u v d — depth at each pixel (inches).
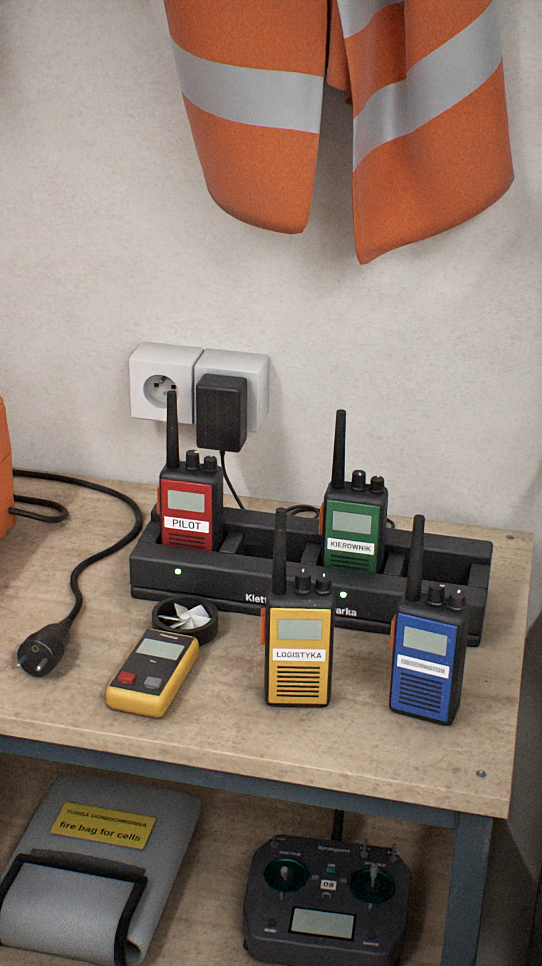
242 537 50.06
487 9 44.37
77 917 52.18
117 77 50.09
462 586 47.25
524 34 46.10
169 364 53.39
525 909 65.51
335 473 47.07
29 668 44.99
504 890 65.22
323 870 55.39
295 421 55.39
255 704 44.17
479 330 51.65
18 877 53.90
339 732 42.96
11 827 59.58
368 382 53.78
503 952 67.23
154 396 54.93
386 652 46.91
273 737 42.68
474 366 52.41
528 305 50.72
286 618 42.07
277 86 45.65
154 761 43.36
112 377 56.36
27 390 57.63
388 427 54.55
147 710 43.12
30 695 44.37
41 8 49.49
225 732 42.85
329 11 47.10
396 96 47.36
